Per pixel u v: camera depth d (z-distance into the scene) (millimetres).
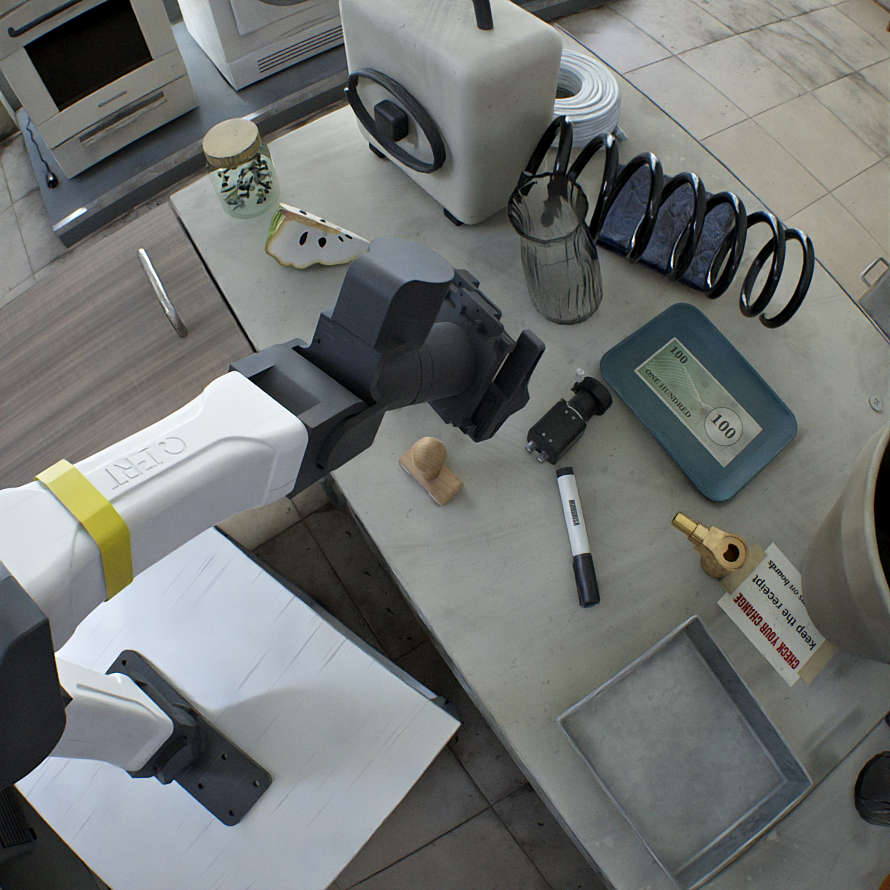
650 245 764
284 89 2069
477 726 1454
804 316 739
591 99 799
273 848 562
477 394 521
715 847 523
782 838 530
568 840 1347
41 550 249
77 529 266
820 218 1968
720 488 657
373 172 823
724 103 2167
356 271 400
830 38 2377
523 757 576
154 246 797
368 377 423
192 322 753
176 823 569
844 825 529
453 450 686
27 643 221
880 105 2213
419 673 1501
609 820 550
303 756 597
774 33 2362
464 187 699
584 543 631
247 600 653
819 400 698
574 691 597
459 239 780
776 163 2057
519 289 753
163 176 1998
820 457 673
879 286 1689
